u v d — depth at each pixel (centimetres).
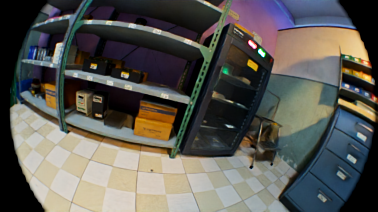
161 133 65.8
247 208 36.3
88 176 27.1
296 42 83.2
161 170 55.3
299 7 70.0
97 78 39.4
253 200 42.5
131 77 55.5
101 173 33.7
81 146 39.6
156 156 65.9
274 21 103.0
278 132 95.9
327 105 49.1
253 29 99.8
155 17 66.5
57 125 35.7
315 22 63.3
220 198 44.0
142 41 59.1
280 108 108.4
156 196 36.7
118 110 82.9
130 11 55.0
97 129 48.0
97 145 49.0
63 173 16.9
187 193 44.1
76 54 43.4
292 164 71.9
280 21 105.9
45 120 27.4
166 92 59.1
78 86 57.8
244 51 58.3
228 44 53.8
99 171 34.0
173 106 65.9
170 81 96.2
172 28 78.5
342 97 30.4
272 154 101.0
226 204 39.8
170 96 55.2
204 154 77.9
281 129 100.7
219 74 54.7
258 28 101.0
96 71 46.0
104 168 37.6
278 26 108.4
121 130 59.2
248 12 88.9
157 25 73.5
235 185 56.2
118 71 51.8
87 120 49.4
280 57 112.8
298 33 76.0
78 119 44.5
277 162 90.4
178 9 51.5
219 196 45.5
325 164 20.8
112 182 32.9
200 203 38.9
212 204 39.2
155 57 84.4
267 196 44.8
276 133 105.9
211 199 42.7
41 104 23.9
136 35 47.5
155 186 42.5
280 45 110.8
